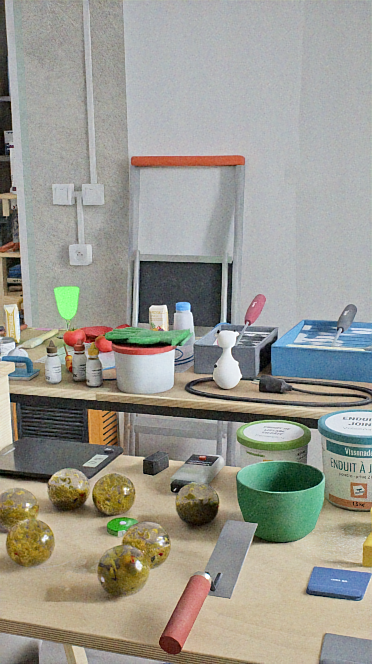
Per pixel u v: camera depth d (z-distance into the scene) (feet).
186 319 8.340
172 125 11.983
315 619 3.944
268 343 7.656
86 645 3.898
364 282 11.583
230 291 11.775
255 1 11.316
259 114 11.583
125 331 7.116
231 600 4.115
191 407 6.787
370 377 7.089
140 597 4.160
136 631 3.886
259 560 4.477
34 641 8.387
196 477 5.290
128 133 12.202
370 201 11.355
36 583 4.308
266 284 12.006
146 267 12.131
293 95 11.398
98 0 11.966
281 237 11.813
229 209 11.963
